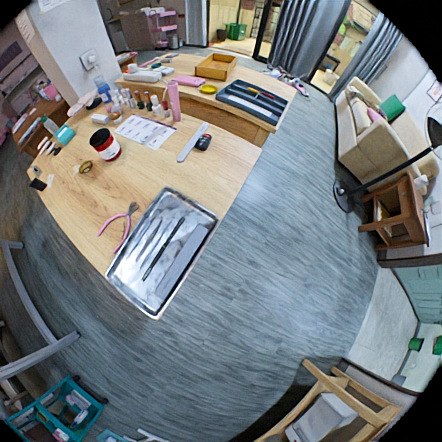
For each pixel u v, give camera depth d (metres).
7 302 0.562
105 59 0.356
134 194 0.318
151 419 0.445
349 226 0.770
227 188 0.323
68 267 0.692
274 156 0.879
